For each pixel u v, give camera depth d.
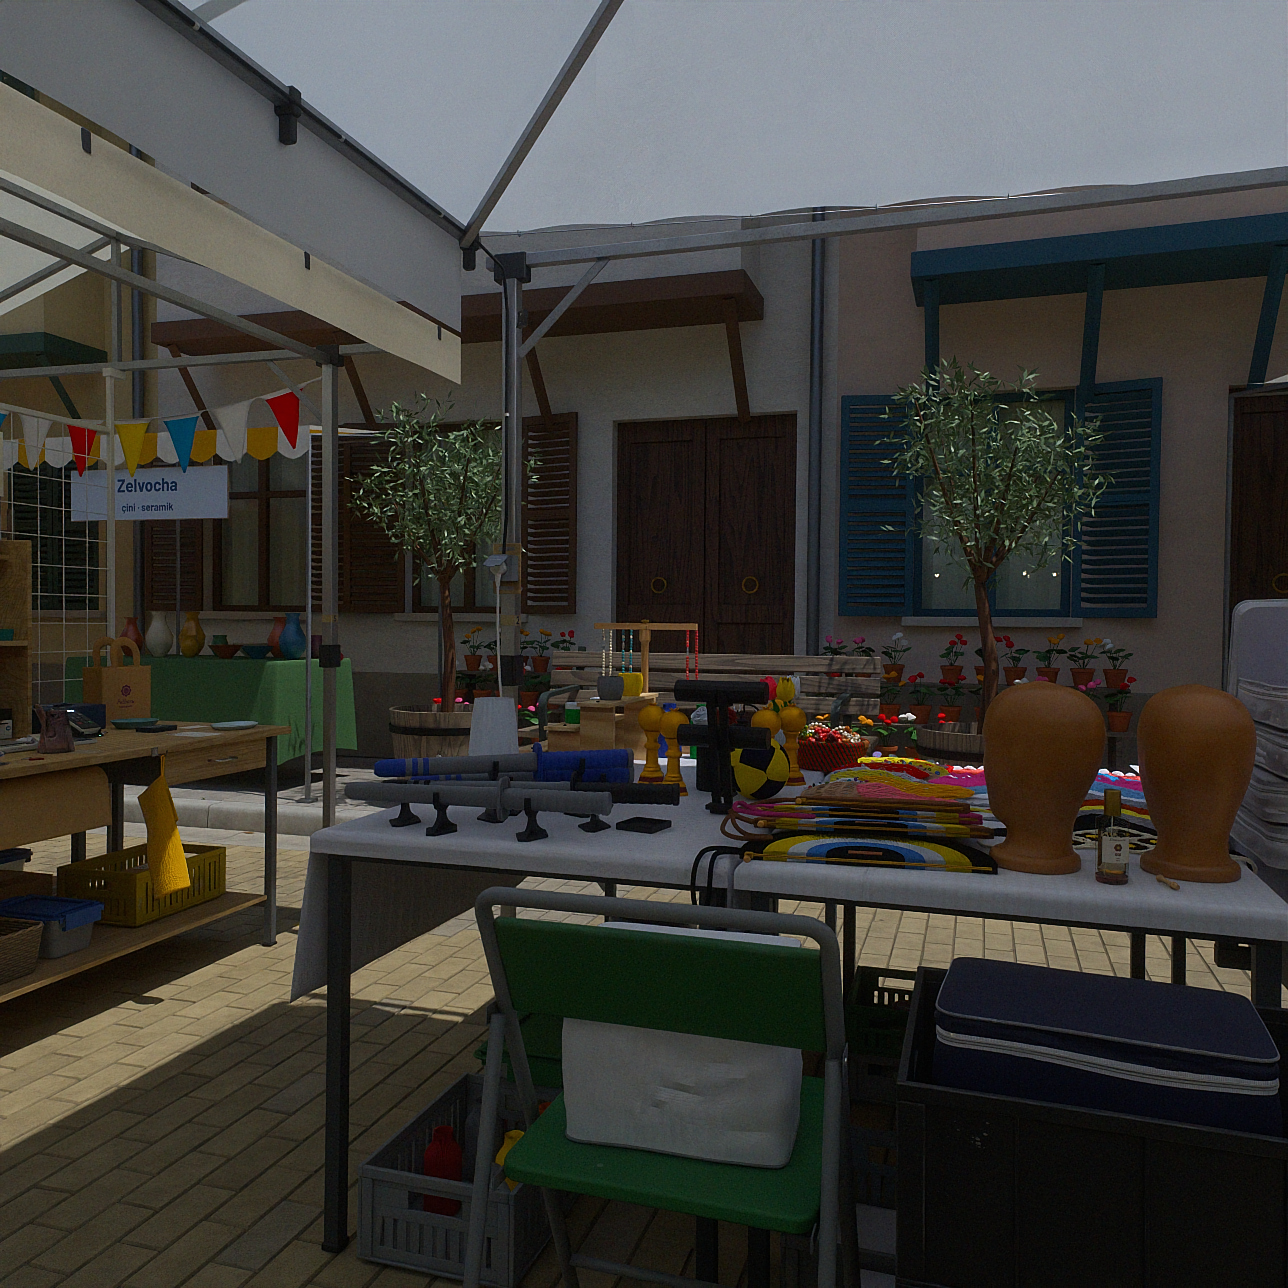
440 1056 2.717
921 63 2.071
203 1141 2.284
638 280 6.333
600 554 7.051
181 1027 2.910
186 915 3.366
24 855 3.753
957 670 6.032
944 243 5.822
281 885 4.431
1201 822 1.559
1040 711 1.579
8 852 3.778
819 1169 1.309
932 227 5.841
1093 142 2.225
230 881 4.506
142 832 5.537
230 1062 2.679
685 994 1.267
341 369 7.638
